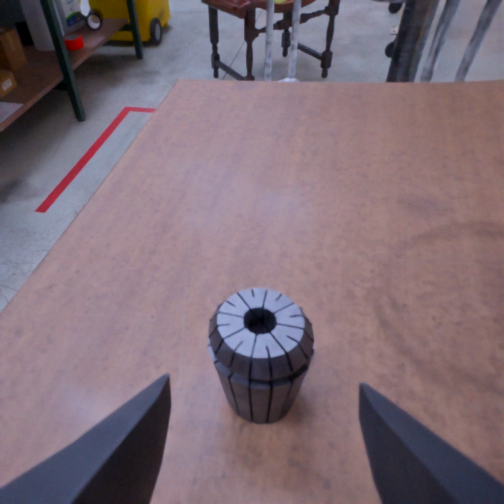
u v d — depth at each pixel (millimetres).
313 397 155
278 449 144
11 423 159
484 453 140
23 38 2560
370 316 177
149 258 214
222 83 352
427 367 160
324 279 193
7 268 1555
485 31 1081
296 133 285
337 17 3047
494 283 184
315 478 137
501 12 2694
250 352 124
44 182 1936
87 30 2675
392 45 2445
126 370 170
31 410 162
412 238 207
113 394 163
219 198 244
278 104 317
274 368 123
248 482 138
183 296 194
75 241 228
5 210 1809
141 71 2741
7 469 148
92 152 2087
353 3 3200
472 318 173
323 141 275
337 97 314
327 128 286
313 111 304
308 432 147
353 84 326
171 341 177
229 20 3255
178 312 188
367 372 160
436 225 211
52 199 1835
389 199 228
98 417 157
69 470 80
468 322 172
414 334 170
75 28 2681
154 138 299
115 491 87
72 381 169
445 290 183
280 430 148
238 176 257
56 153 2110
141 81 2633
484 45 2441
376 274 193
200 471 141
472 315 174
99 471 81
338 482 136
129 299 196
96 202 252
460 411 148
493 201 220
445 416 147
